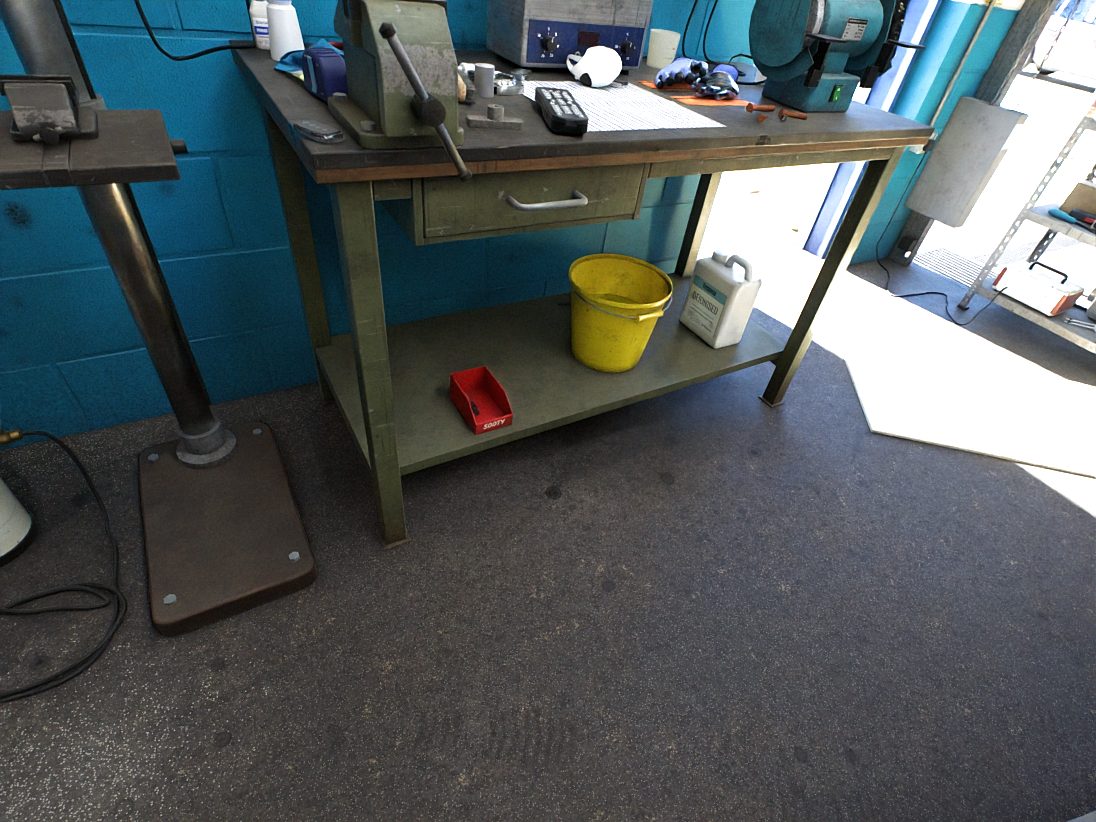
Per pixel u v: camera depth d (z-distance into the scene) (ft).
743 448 5.834
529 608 4.178
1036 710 4.094
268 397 5.490
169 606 3.662
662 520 4.973
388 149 2.519
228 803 3.081
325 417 5.386
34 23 2.670
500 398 4.719
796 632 4.316
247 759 3.244
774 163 3.991
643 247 6.951
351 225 2.731
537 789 3.319
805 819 3.383
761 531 5.026
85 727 3.259
